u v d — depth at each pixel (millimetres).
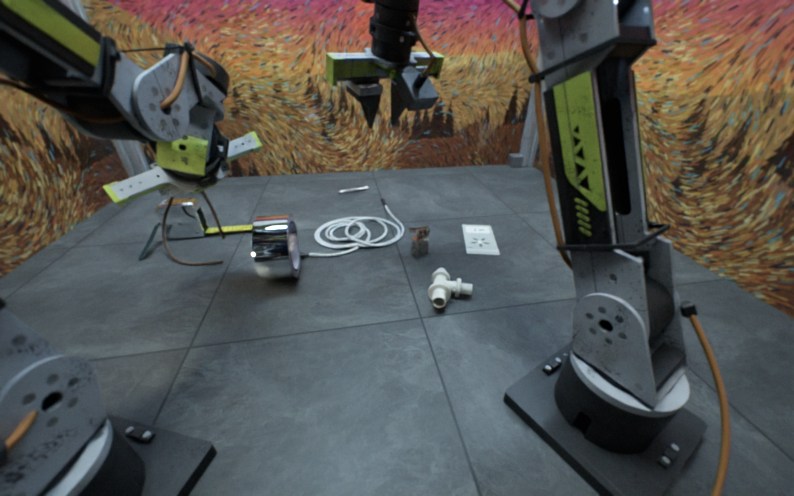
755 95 498
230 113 878
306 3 787
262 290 517
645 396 261
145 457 290
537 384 360
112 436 247
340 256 605
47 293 503
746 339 442
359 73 434
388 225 714
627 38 216
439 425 335
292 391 365
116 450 247
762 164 497
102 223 704
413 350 418
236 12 771
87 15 725
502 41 912
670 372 269
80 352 408
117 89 241
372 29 418
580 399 301
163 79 274
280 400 356
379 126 969
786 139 468
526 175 1016
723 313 485
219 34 786
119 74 241
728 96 532
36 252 599
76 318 458
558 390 338
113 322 453
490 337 438
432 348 421
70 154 695
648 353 251
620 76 258
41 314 464
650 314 254
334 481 290
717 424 339
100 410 239
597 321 276
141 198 822
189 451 295
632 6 239
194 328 445
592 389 285
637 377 262
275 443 317
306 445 316
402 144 1011
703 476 297
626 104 260
